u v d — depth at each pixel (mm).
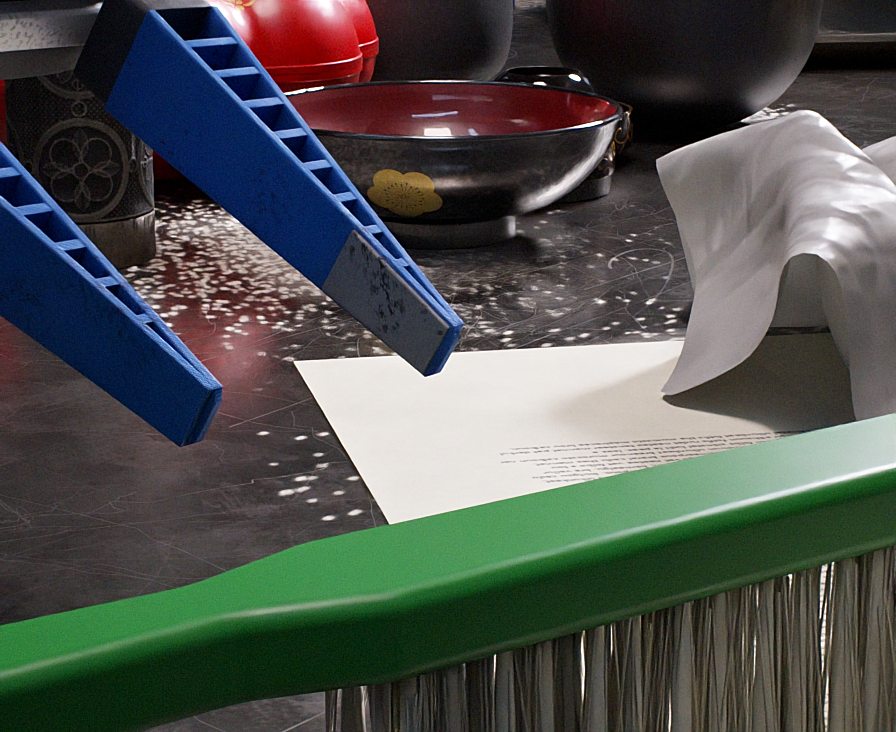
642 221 994
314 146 514
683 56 1154
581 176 931
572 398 728
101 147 891
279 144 505
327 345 794
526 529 402
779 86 1189
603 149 931
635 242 953
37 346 793
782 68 1178
